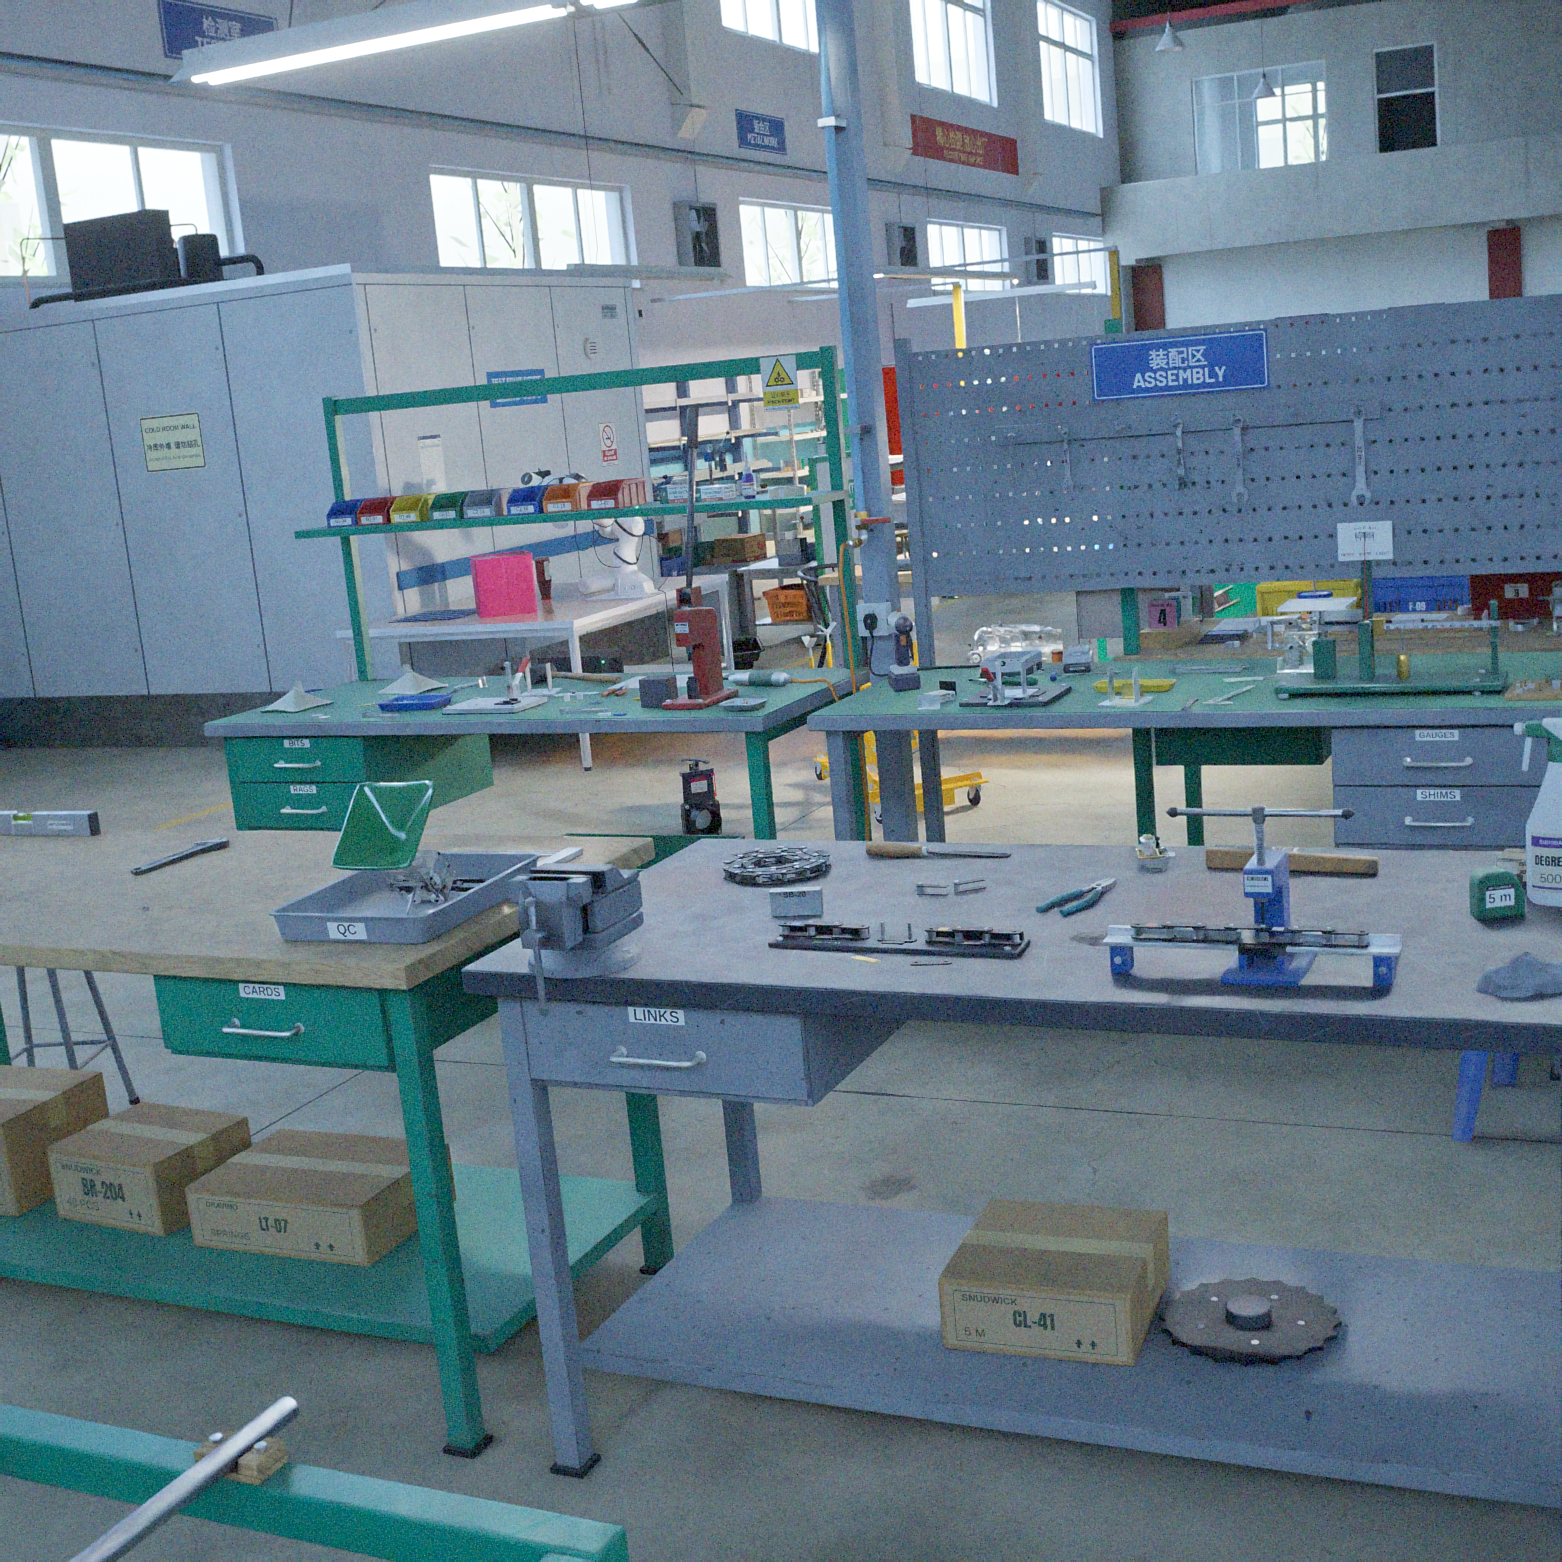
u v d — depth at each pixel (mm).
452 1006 3190
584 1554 1301
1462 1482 2557
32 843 4123
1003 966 2666
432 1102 3055
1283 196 33423
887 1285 3252
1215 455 4987
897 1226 3476
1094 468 5126
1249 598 9674
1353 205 32983
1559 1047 2256
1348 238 34578
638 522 9534
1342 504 4883
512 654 11030
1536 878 2708
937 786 5453
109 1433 1514
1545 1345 2855
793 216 23091
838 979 2676
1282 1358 2856
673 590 9769
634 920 2917
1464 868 2934
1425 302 34278
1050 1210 3200
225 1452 1424
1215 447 4983
